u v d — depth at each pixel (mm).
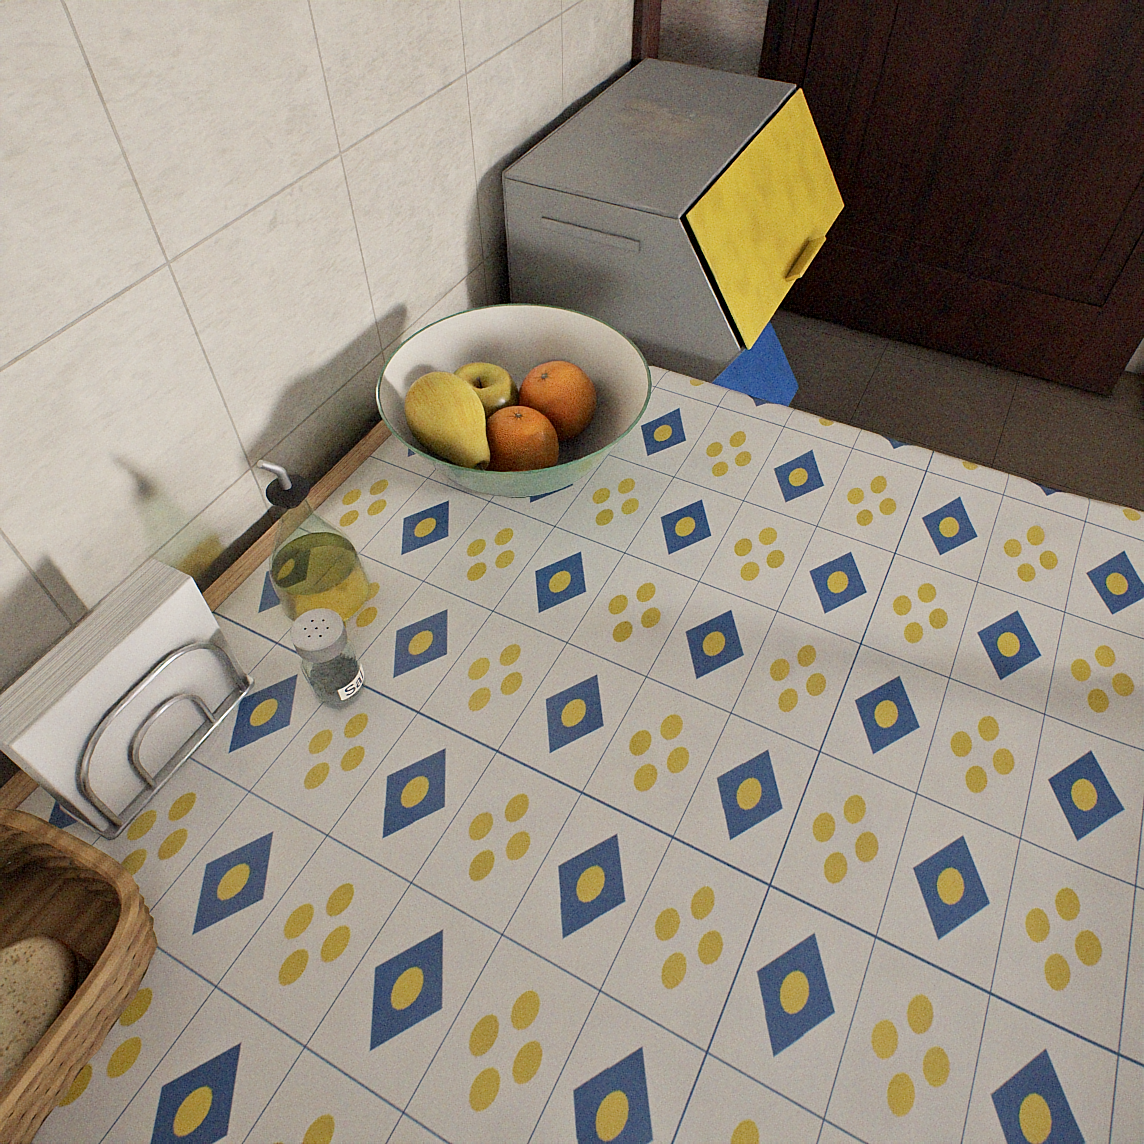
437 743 631
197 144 591
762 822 589
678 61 3527
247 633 699
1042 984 519
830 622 701
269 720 645
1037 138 1767
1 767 632
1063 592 718
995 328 2076
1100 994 514
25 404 547
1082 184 1785
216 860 575
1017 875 563
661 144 951
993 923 543
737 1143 468
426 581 734
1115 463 1914
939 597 716
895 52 1782
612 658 679
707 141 955
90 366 578
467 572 740
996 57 1706
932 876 563
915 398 2072
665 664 675
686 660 677
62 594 625
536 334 848
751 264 936
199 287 636
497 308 840
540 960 531
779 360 1316
